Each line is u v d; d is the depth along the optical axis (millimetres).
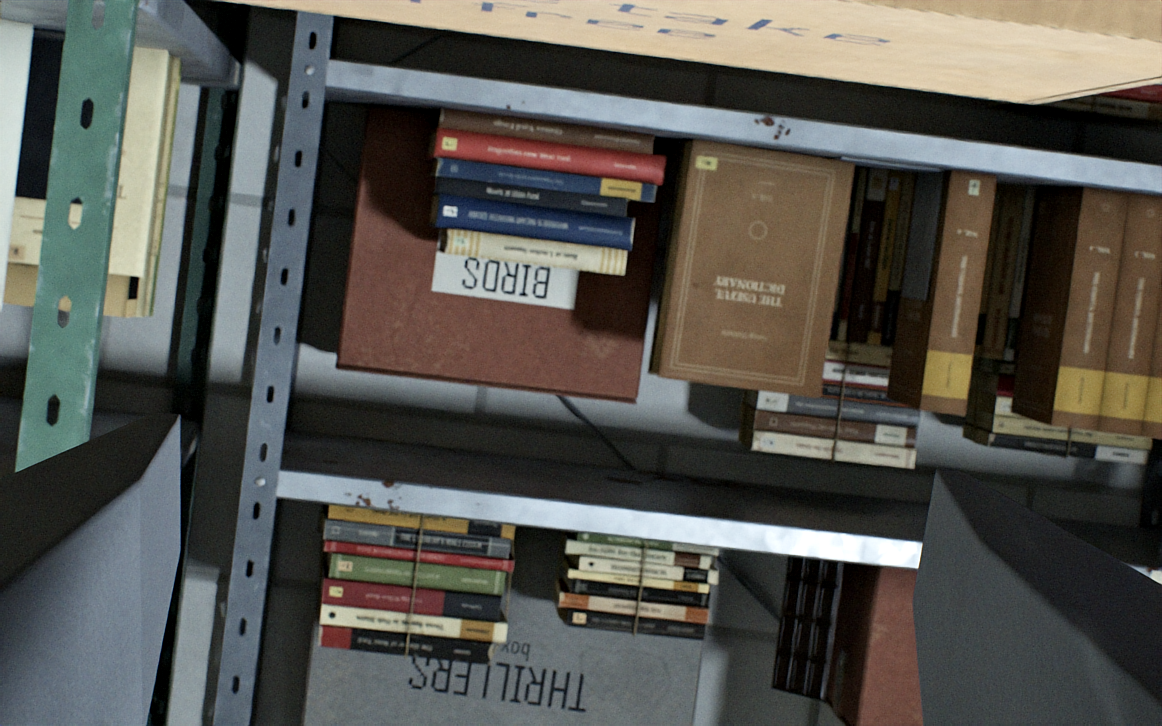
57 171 1561
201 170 3049
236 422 3094
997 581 138
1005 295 2982
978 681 142
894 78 974
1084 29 698
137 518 141
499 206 2761
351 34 3076
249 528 2649
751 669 3169
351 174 3087
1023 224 2978
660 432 3141
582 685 2959
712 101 3120
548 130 2749
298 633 3118
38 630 126
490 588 2797
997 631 138
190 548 3100
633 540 2806
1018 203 2977
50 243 1564
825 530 2706
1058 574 136
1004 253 2979
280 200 2630
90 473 140
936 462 3171
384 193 2912
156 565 150
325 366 3100
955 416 3169
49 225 1563
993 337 2985
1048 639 130
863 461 2990
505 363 2936
